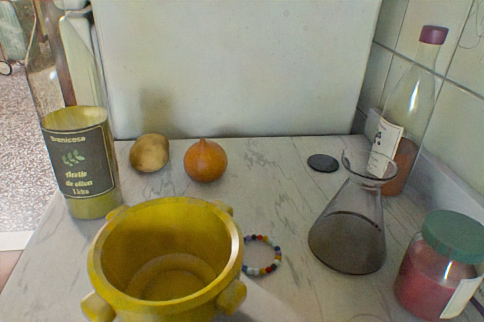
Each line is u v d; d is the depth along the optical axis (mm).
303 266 412
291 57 638
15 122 2579
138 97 639
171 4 562
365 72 745
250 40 611
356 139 699
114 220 325
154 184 539
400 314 363
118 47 587
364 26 626
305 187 550
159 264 368
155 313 248
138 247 357
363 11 611
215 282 271
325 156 623
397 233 468
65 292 367
